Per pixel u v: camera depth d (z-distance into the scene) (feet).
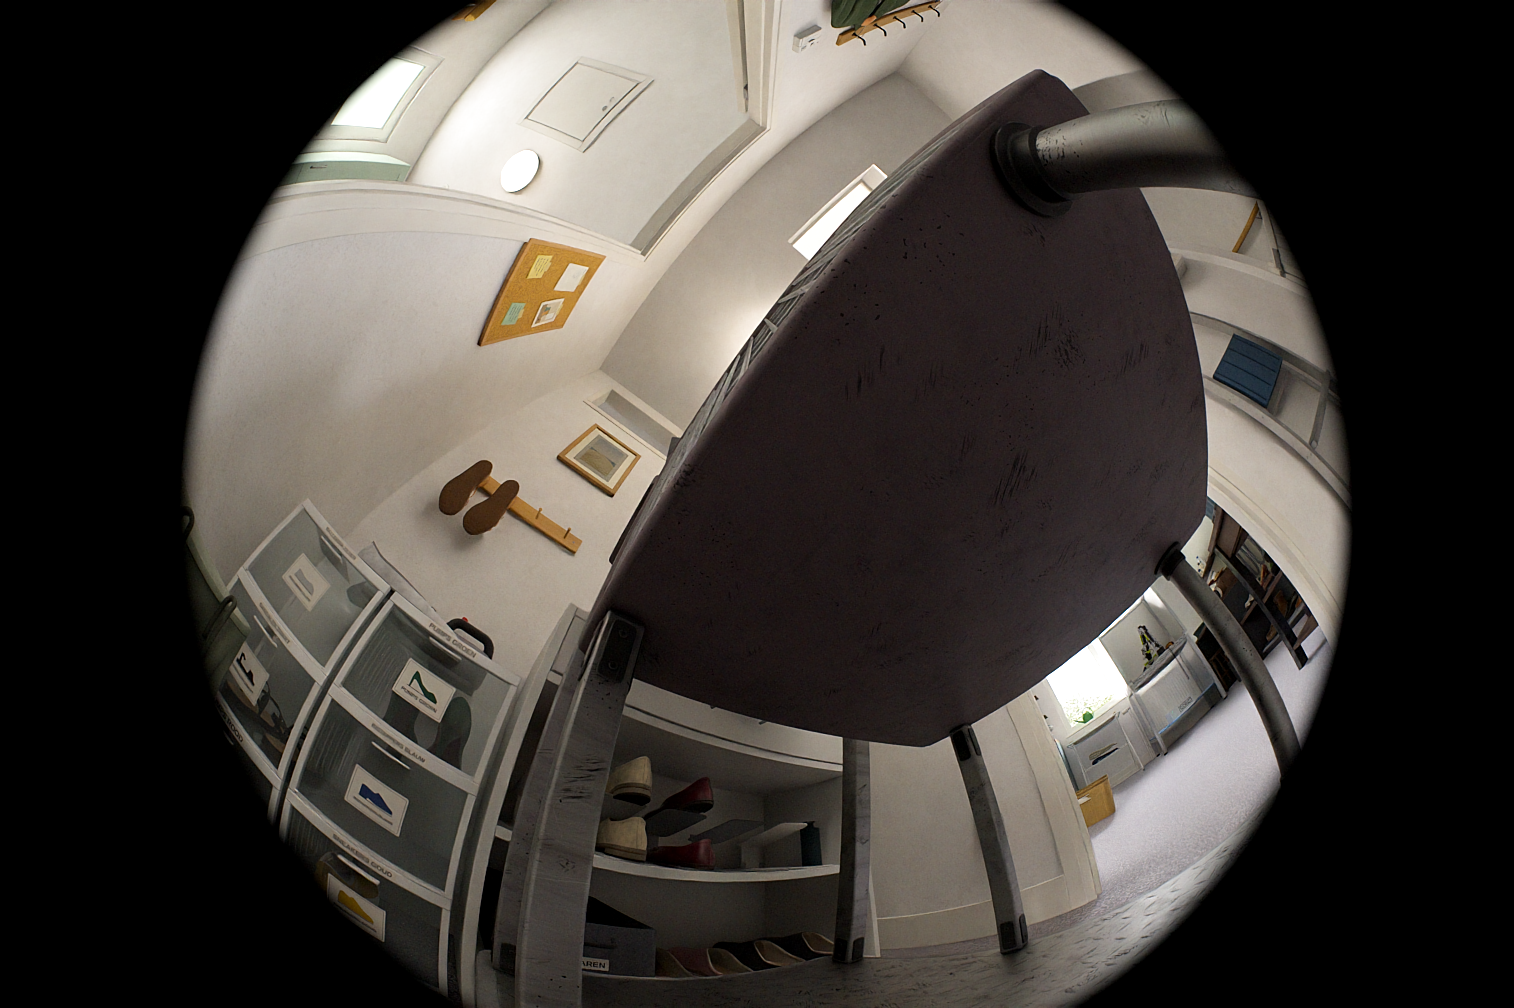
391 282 0.884
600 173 4.265
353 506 1.467
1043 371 0.425
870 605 0.701
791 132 3.744
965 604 0.721
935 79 2.492
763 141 3.478
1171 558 0.675
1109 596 0.786
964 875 1.486
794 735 2.284
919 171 0.285
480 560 2.519
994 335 0.402
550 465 3.980
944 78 2.334
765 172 4.571
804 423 0.484
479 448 3.205
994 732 2.282
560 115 3.139
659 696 1.822
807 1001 0.311
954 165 0.265
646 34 2.002
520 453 3.688
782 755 2.083
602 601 0.698
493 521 2.635
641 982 0.367
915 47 1.833
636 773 1.473
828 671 0.845
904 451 0.509
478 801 1.242
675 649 0.778
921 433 0.492
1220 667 3.612
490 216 1.256
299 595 0.529
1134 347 0.371
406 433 1.886
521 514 3.146
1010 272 0.345
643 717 1.660
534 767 0.759
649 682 0.875
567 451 4.279
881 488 0.545
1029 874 1.101
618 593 0.671
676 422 7.456
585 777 0.401
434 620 1.205
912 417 0.478
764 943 1.102
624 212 4.859
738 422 0.481
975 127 0.220
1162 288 0.283
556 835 0.296
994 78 1.629
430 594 1.941
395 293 0.972
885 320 0.402
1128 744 5.199
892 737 1.200
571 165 4.021
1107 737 6.538
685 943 1.164
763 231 5.290
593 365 6.134
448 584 2.130
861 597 0.686
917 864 1.855
